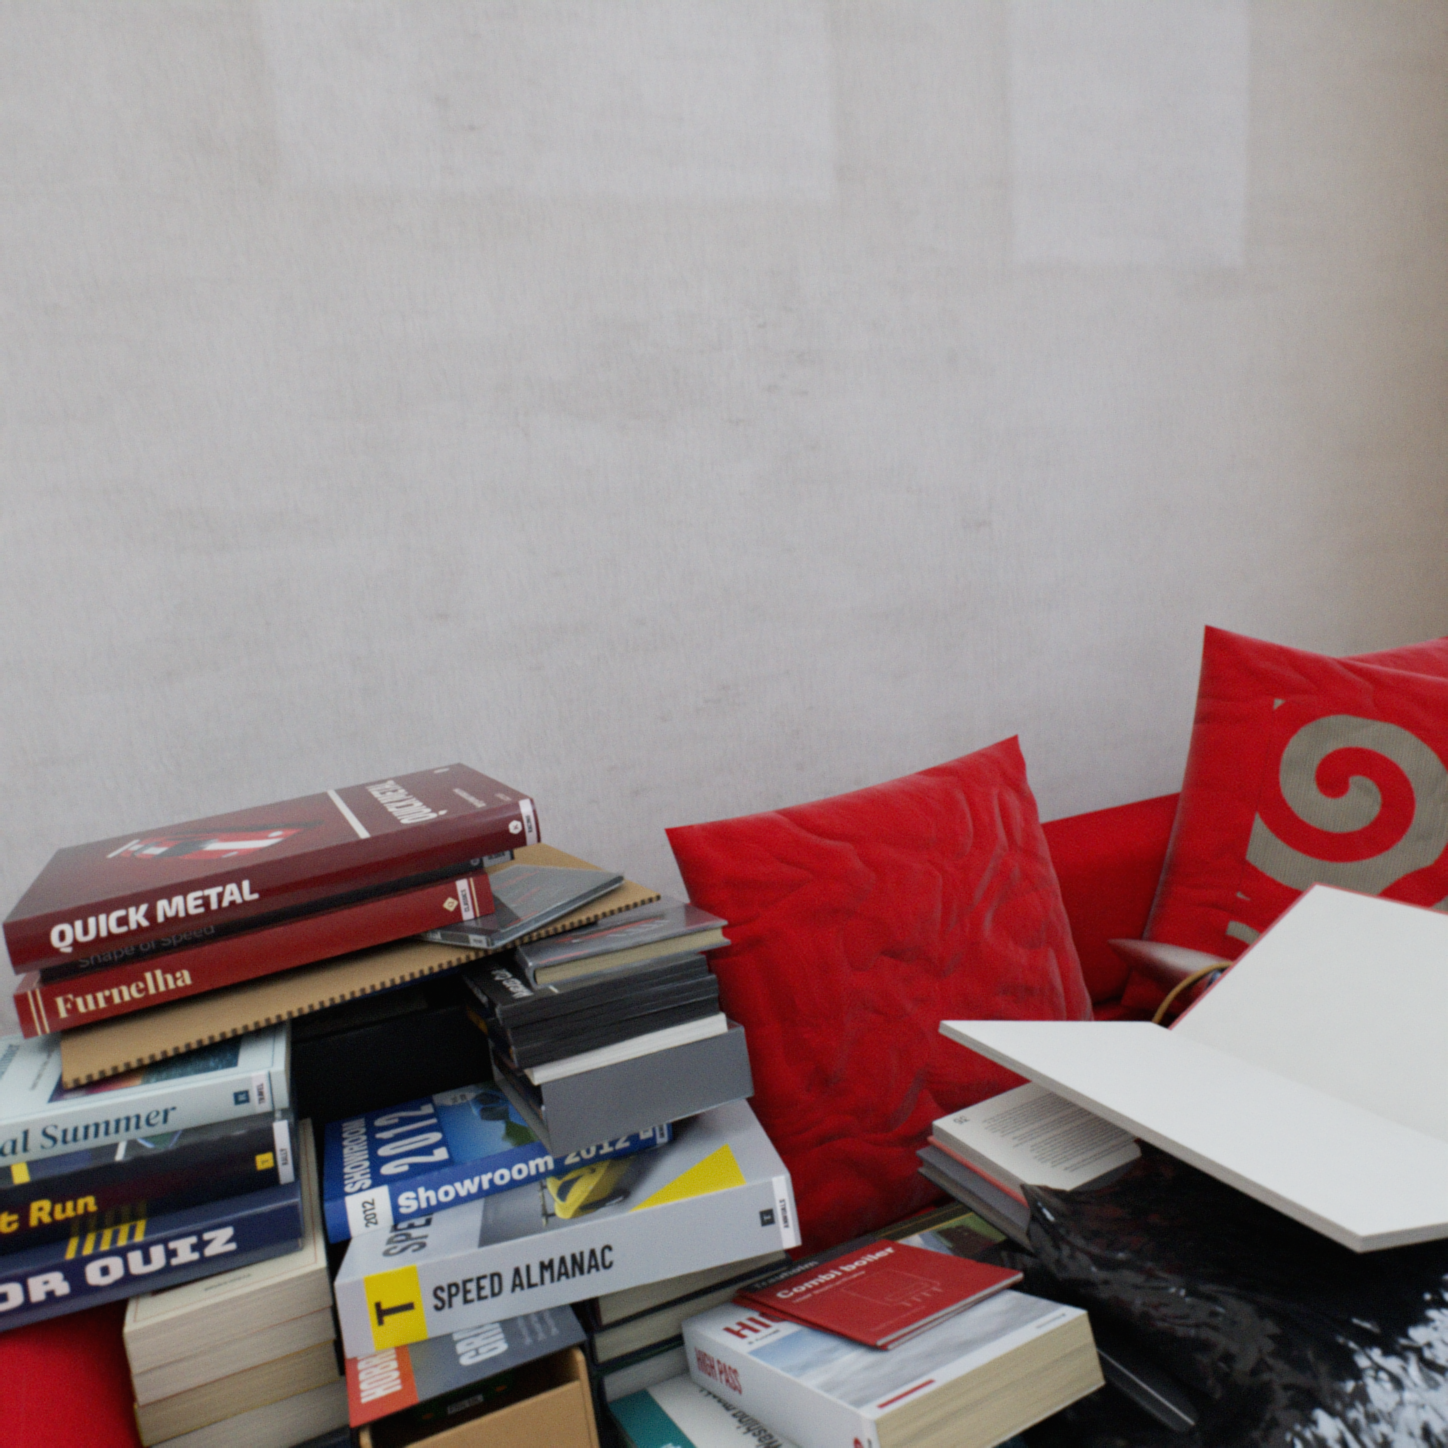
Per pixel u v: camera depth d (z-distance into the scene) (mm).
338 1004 806
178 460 1076
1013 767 1071
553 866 938
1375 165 1614
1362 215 1620
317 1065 803
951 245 1366
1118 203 1451
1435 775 1093
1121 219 1457
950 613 1457
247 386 1089
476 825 770
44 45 981
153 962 700
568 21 1148
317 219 1088
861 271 1324
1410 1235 508
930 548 1428
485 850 775
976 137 1354
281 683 1148
